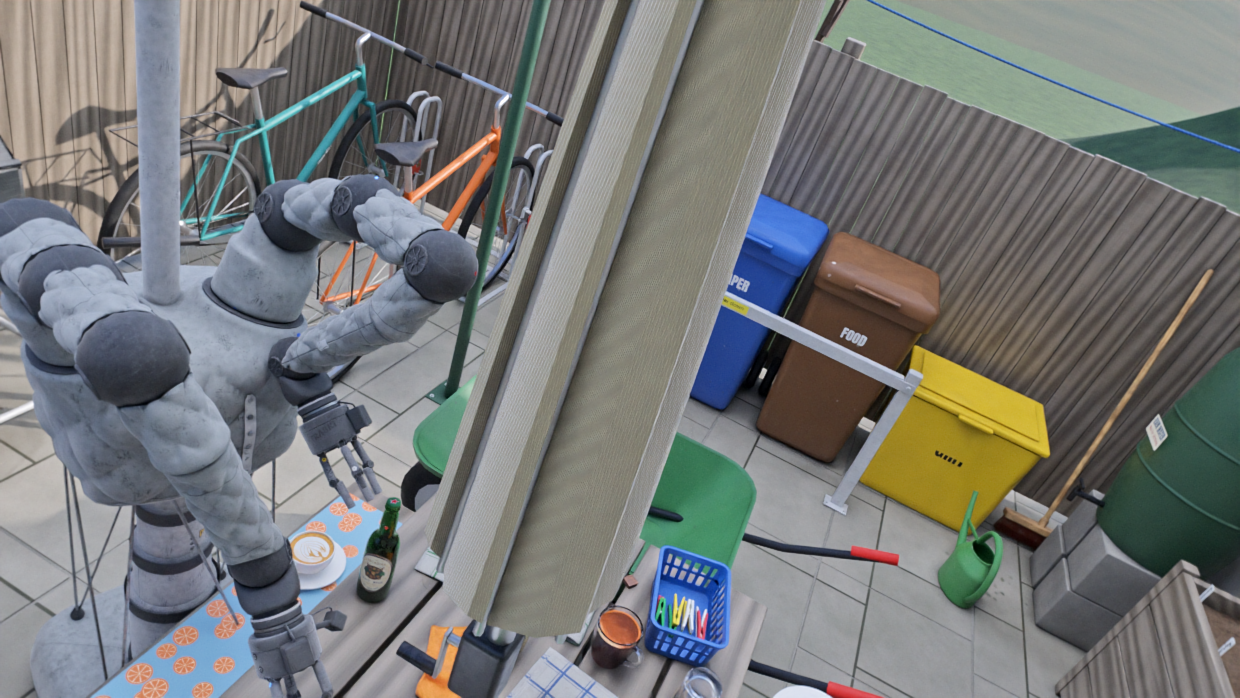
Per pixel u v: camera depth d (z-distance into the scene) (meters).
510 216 3.737
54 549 2.042
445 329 3.415
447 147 4.081
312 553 1.680
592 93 0.593
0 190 1.871
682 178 0.567
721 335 3.329
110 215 2.468
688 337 0.679
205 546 1.540
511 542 0.760
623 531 0.802
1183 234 2.997
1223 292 3.025
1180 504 2.611
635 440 0.683
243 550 0.966
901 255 3.431
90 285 0.849
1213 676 2.033
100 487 1.189
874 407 3.772
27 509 2.112
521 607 0.793
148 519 1.429
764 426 3.455
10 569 1.962
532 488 0.727
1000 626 2.931
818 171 3.419
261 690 1.176
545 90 3.745
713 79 0.534
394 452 2.710
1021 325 3.360
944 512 3.320
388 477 2.608
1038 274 3.252
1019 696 2.667
